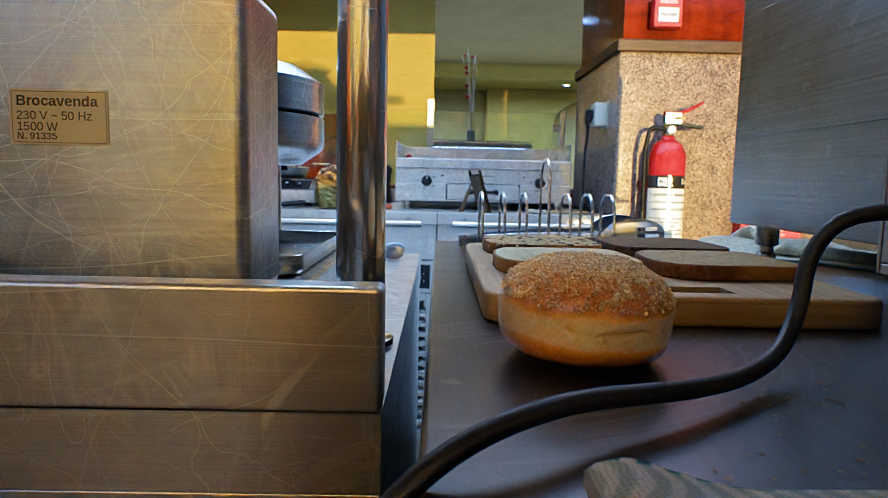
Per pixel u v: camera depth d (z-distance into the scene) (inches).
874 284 24.08
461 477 7.79
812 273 12.21
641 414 10.04
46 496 12.05
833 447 8.93
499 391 10.98
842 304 16.08
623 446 8.81
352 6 15.35
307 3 187.60
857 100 21.69
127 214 14.64
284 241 27.52
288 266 18.94
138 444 11.97
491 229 84.01
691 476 7.27
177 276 14.81
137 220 14.66
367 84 15.55
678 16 80.27
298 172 97.23
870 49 21.09
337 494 12.12
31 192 14.56
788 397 10.93
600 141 91.60
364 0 15.33
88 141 14.44
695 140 83.82
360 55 15.45
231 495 12.10
